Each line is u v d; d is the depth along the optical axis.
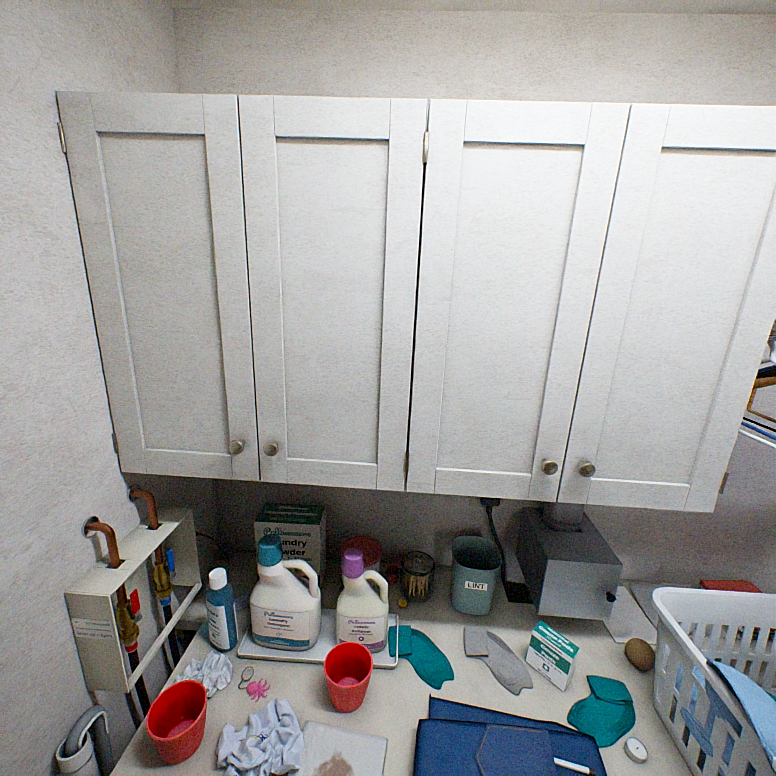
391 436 0.751
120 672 0.737
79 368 0.698
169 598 0.932
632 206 0.615
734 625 0.864
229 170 0.636
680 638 0.747
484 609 1.083
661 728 0.831
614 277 0.646
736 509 1.163
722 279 0.644
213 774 0.723
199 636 0.993
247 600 1.083
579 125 0.589
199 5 0.885
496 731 0.768
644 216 0.618
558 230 0.638
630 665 0.966
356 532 1.268
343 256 0.670
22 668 0.622
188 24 0.903
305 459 0.781
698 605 0.859
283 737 0.765
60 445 0.668
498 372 0.711
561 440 0.732
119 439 0.789
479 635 1.011
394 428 0.746
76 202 0.664
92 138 0.635
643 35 0.858
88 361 0.717
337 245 0.666
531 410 0.727
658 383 0.699
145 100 0.615
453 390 0.726
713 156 0.596
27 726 0.637
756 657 0.875
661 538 1.206
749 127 0.576
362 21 0.882
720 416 0.701
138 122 0.624
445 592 1.167
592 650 1.001
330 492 1.231
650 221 0.626
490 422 0.739
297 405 0.753
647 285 0.654
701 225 0.623
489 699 0.873
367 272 0.675
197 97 0.609
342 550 1.140
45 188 0.615
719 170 0.601
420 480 0.774
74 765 0.680
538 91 0.899
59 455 0.668
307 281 0.686
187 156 0.641
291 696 0.862
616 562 0.975
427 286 0.668
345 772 0.731
